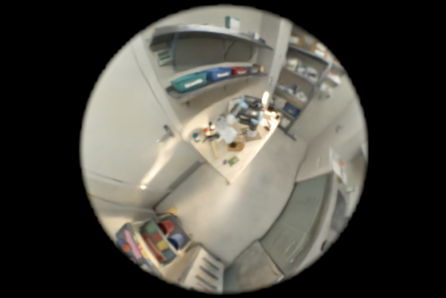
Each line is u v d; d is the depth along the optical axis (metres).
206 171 1.468
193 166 1.356
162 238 0.471
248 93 1.166
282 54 0.578
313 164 0.946
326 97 0.714
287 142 1.738
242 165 0.744
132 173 0.489
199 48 0.315
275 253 0.394
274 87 1.194
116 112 0.213
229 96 0.919
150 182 0.742
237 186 1.321
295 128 1.802
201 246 0.758
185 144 0.901
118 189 0.379
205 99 0.710
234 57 0.531
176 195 1.235
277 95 1.621
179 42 0.212
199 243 0.815
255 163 1.515
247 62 0.667
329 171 0.543
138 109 0.328
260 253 0.504
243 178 1.386
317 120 1.163
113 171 0.310
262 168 1.458
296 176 1.269
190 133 0.860
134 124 0.354
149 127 0.463
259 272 0.250
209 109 0.840
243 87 0.975
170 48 0.212
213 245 0.806
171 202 1.162
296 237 0.391
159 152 0.666
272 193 1.212
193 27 0.107
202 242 0.829
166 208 1.095
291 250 0.301
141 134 0.434
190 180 1.384
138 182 0.586
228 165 0.748
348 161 0.452
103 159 0.216
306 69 0.687
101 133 0.169
